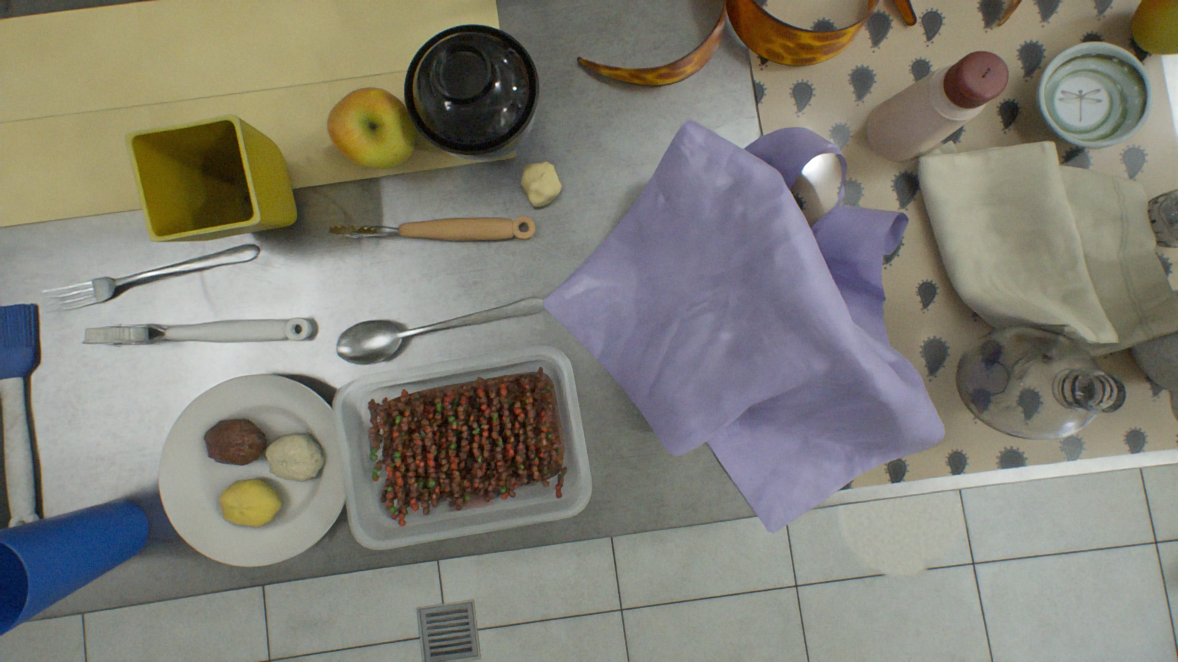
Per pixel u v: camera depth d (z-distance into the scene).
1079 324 0.441
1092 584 1.322
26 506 0.475
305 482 0.478
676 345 0.428
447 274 0.489
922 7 0.495
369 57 0.498
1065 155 0.487
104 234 0.494
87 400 0.487
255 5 0.502
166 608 1.340
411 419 0.430
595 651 1.324
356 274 0.490
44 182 0.495
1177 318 0.422
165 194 0.424
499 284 0.488
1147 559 1.324
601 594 1.331
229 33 0.501
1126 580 1.321
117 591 0.478
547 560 1.337
